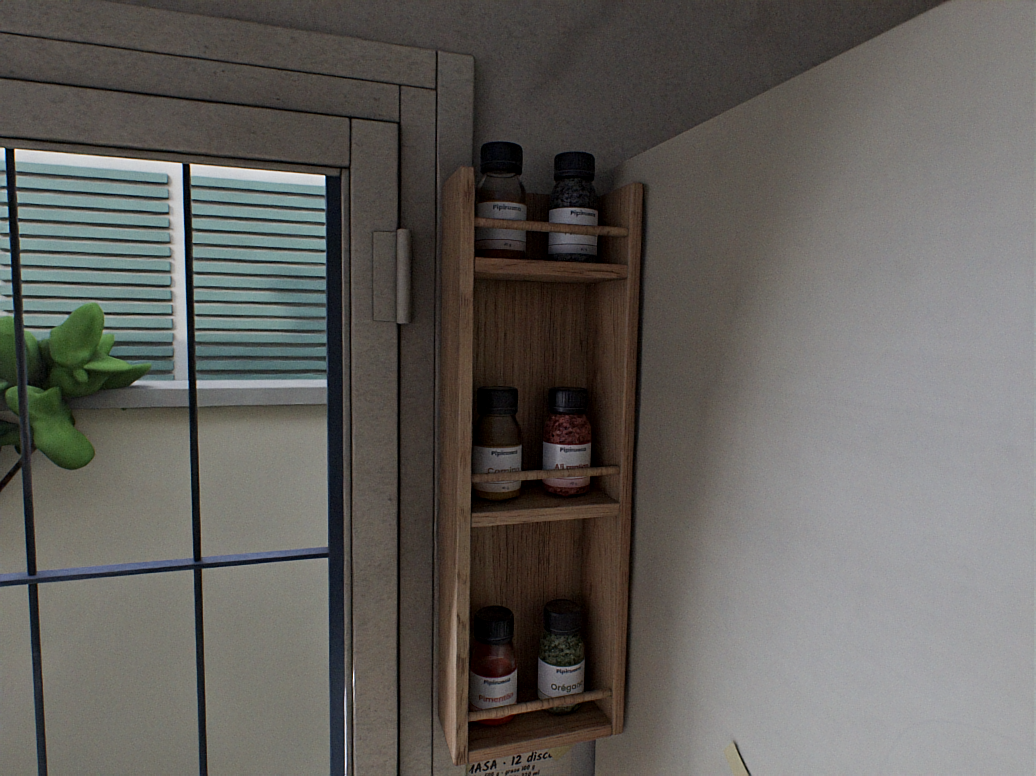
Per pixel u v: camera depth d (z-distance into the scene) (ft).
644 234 1.877
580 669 2.017
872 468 1.127
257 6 1.741
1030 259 0.877
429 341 1.931
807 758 1.282
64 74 1.590
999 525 0.921
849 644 1.179
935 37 1.006
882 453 1.107
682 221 1.687
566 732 1.927
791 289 1.310
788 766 1.334
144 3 1.661
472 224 1.690
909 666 1.062
